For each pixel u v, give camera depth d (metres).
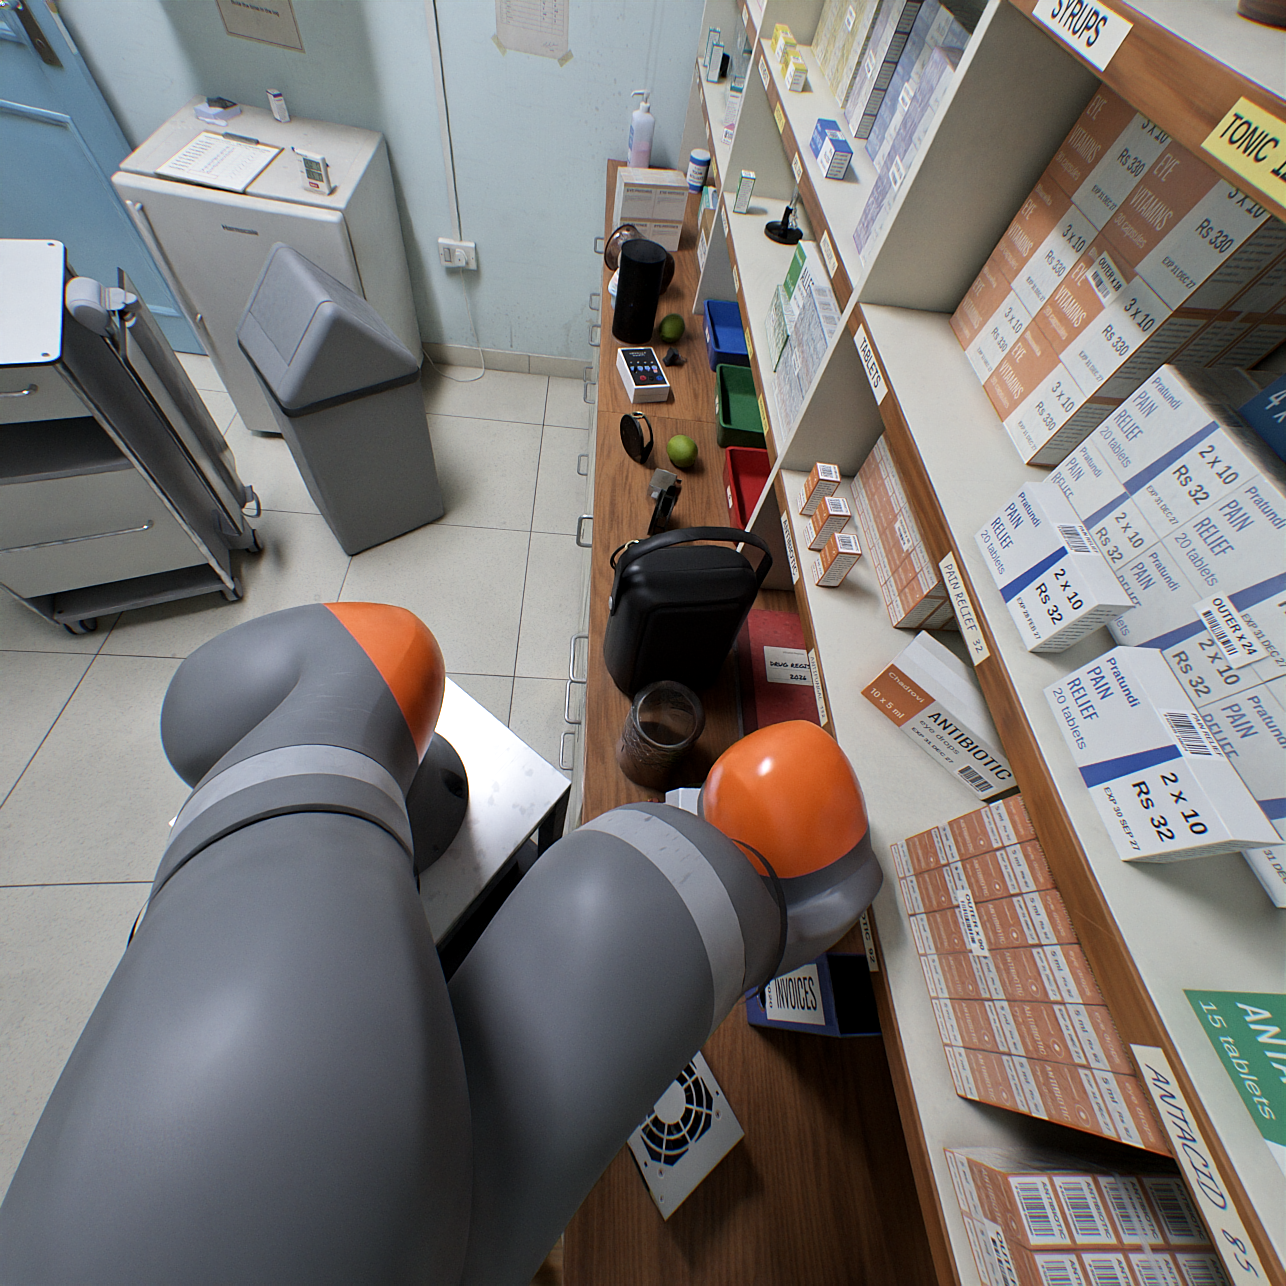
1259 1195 0.255
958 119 0.500
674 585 0.741
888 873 0.537
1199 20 0.338
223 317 1.874
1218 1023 0.278
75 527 1.465
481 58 1.823
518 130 1.963
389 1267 0.167
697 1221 0.608
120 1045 0.171
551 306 2.457
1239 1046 0.271
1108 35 0.351
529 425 2.522
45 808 1.511
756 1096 0.665
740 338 1.501
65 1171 0.153
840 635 0.677
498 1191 0.247
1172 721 0.306
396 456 1.836
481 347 2.611
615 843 0.336
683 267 1.669
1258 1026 0.265
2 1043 1.279
